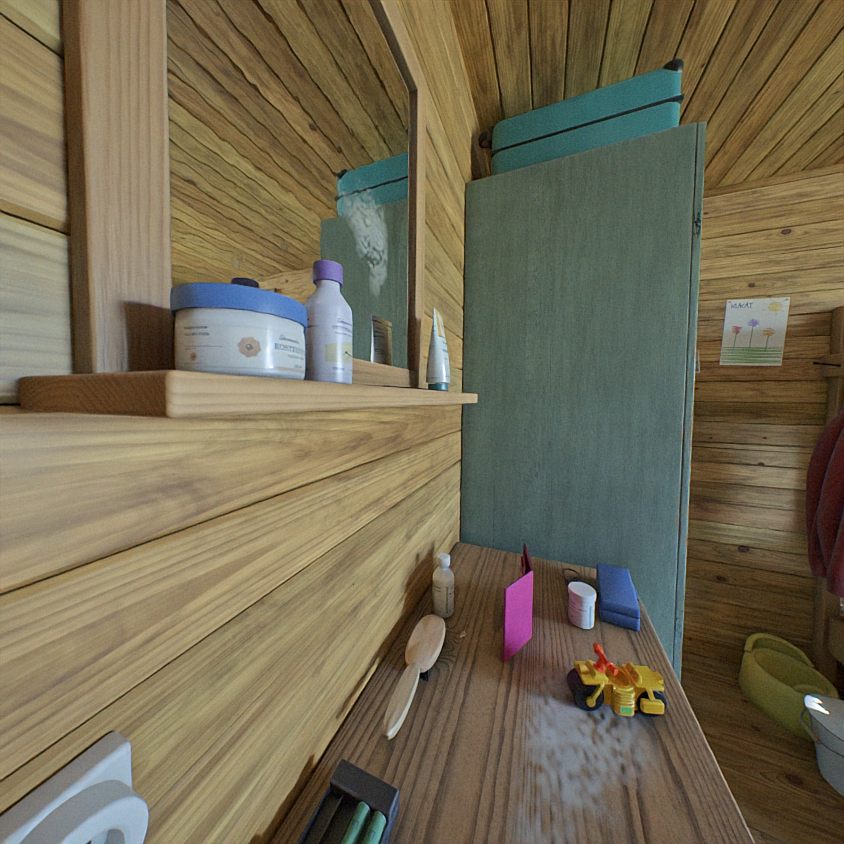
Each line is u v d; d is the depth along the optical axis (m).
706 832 0.320
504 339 0.930
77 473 0.178
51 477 0.169
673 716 0.437
